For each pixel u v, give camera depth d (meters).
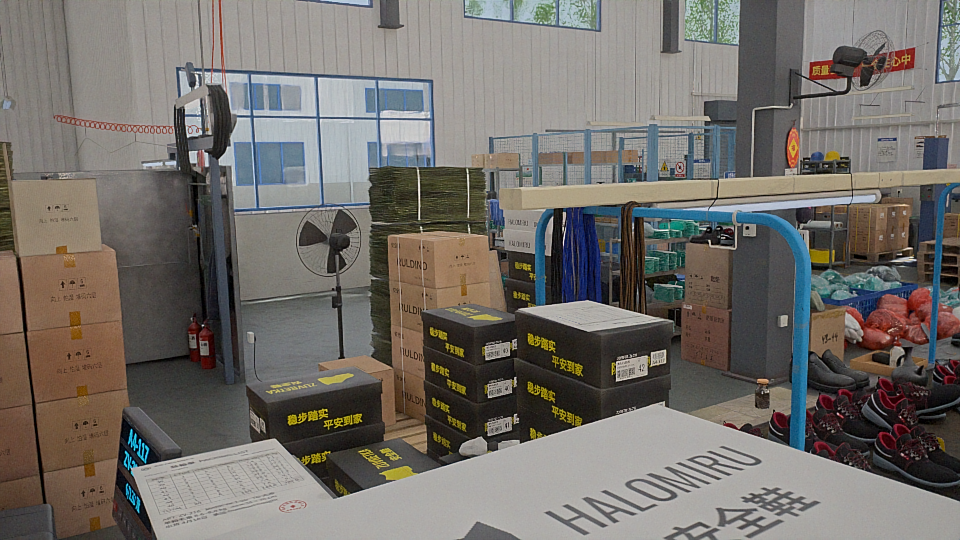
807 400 3.344
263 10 10.377
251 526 0.342
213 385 6.437
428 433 2.540
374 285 6.130
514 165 10.189
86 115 14.398
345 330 8.503
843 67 5.461
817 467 0.393
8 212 4.442
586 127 13.792
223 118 5.473
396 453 1.889
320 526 0.341
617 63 14.022
